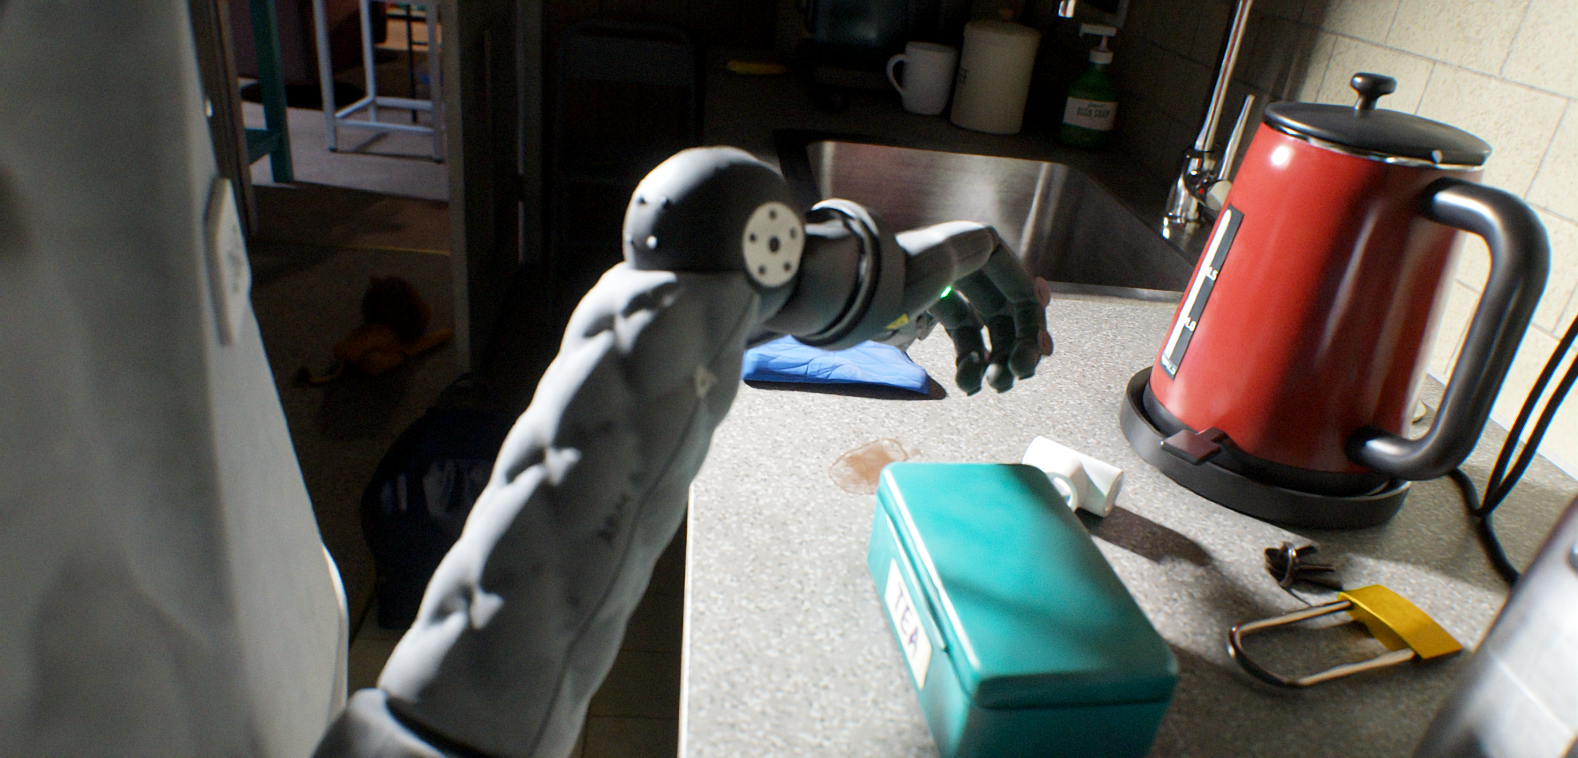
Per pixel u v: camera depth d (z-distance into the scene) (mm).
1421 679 477
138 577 261
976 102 1434
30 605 160
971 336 554
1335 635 500
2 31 214
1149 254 1099
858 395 678
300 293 2866
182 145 244
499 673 323
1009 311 543
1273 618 493
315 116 4554
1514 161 751
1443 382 803
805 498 561
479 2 2292
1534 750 327
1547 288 715
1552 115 720
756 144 1249
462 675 322
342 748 319
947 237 473
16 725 160
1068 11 1014
